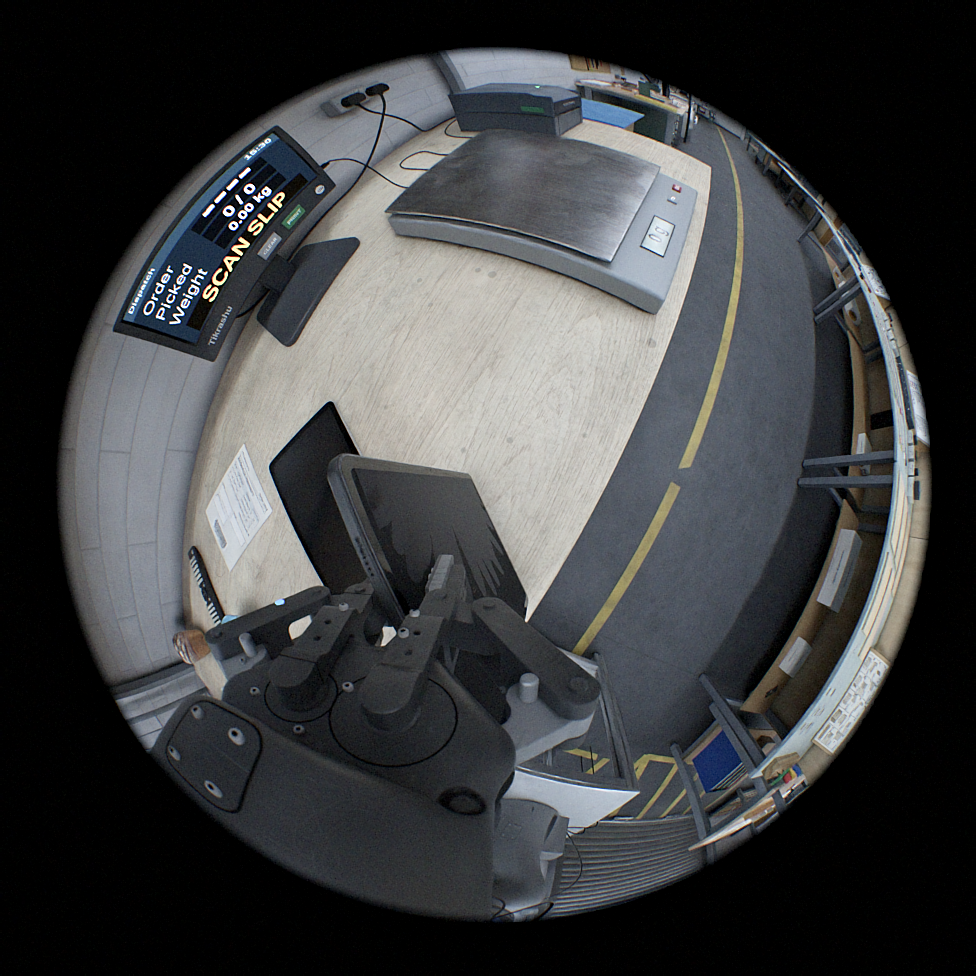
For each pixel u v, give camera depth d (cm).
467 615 10.8
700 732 108.6
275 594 42.1
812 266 86.7
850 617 56.9
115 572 23.1
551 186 28.1
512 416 36.0
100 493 18.1
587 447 34.7
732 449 110.9
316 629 7.8
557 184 28.0
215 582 45.7
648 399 117.4
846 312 64.6
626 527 119.1
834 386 94.5
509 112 27.3
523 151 28.6
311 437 39.8
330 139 24.0
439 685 6.9
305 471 39.9
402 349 38.3
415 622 8.8
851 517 74.1
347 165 35.7
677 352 114.8
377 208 39.9
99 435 15.3
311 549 39.8
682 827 82.2
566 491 35.1
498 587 25.8
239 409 43.8
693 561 114.0
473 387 36.8
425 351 37.8
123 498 26.7
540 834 35.2
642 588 117.6
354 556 38.5
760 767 33.5
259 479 42.5
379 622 11.5
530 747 5.6
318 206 40.1
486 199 29.5
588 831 100.9
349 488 12.0
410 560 14.2
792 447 104.0
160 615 40.7
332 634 7.7
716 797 96.6
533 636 8.9
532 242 30.4
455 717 5.8
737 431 110.3
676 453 115.6
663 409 116.4
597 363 34.4
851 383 89.0
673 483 115.8
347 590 11.2
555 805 44.0
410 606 12.2
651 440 117.4
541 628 124.2
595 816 42.2
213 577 45.8
